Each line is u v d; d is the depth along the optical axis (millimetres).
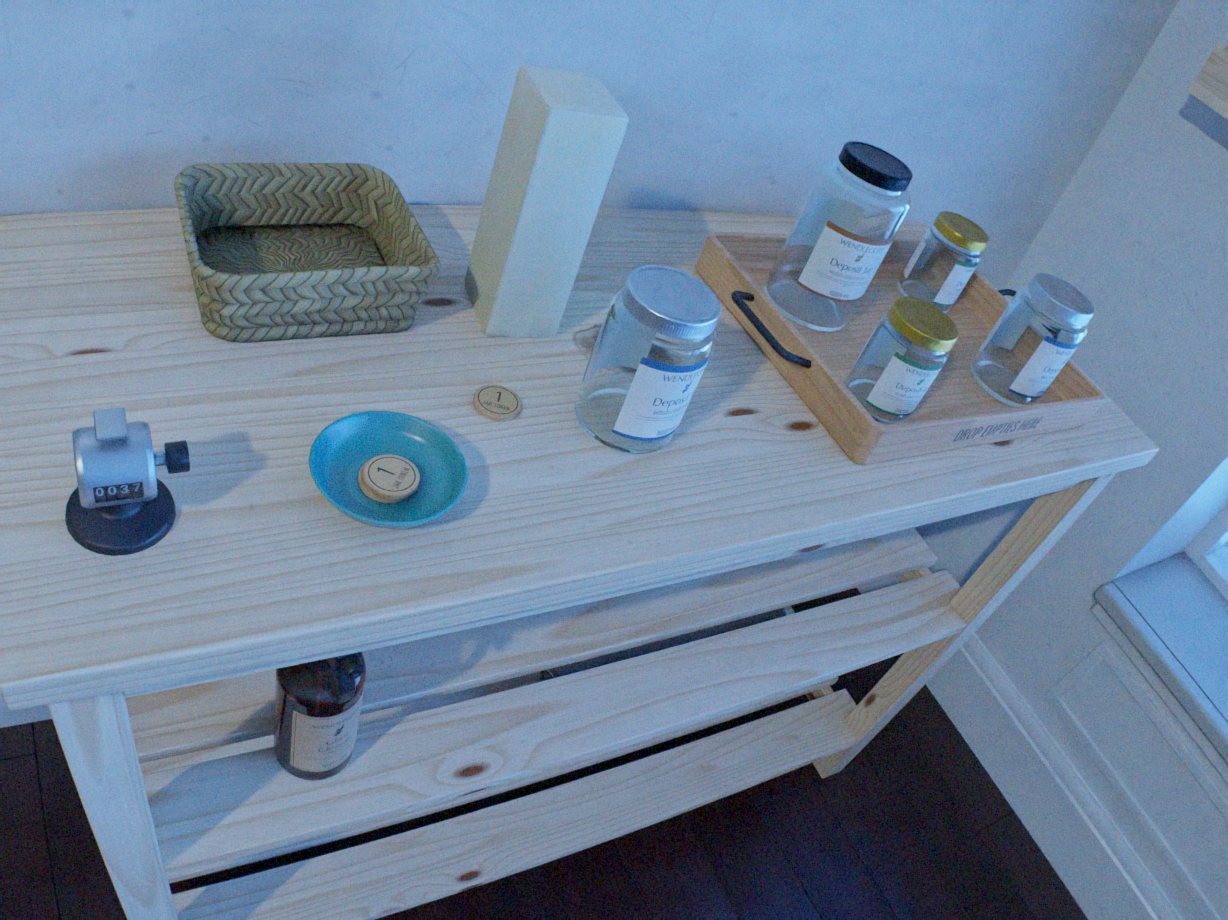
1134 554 1345
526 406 715
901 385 802
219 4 662
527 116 659
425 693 907
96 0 613
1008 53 1088
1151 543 1339
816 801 1472
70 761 531
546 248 715
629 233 967
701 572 751
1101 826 1415
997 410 847
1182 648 1315
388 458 609
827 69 988
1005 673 1586
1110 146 1288
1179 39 1159
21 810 1075
